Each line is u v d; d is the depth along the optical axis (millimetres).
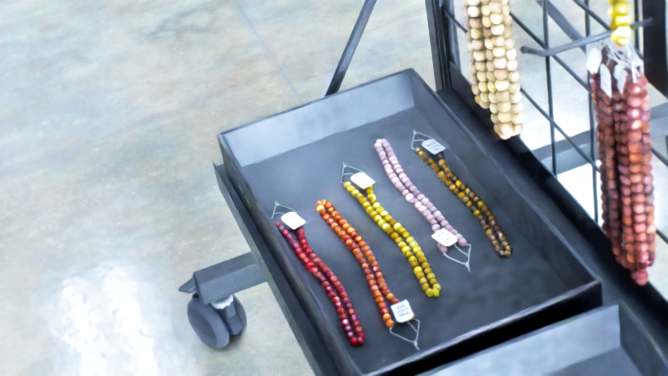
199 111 1882
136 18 2127
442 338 1070
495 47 1127
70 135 1873
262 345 1477
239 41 2027
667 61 917
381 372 988
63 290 1599
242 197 1247
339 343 1017
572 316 1042
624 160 943
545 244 1119
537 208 1118
